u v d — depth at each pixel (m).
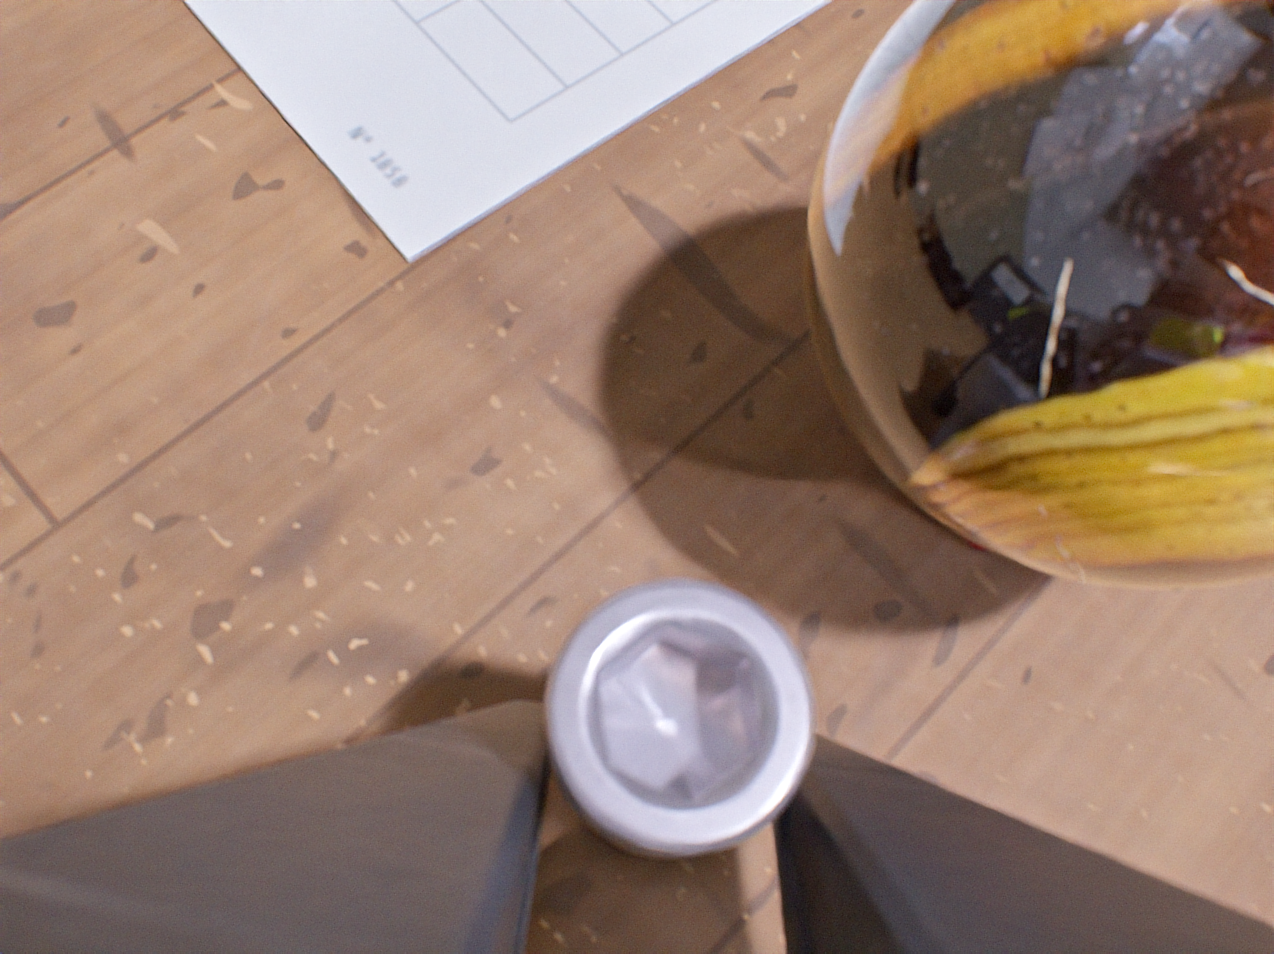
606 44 0.145
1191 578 0.079
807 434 0.124
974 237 0.069
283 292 0.128
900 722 0.111
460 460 0.120
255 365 0.124
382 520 0.117
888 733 0.111
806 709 0.065
